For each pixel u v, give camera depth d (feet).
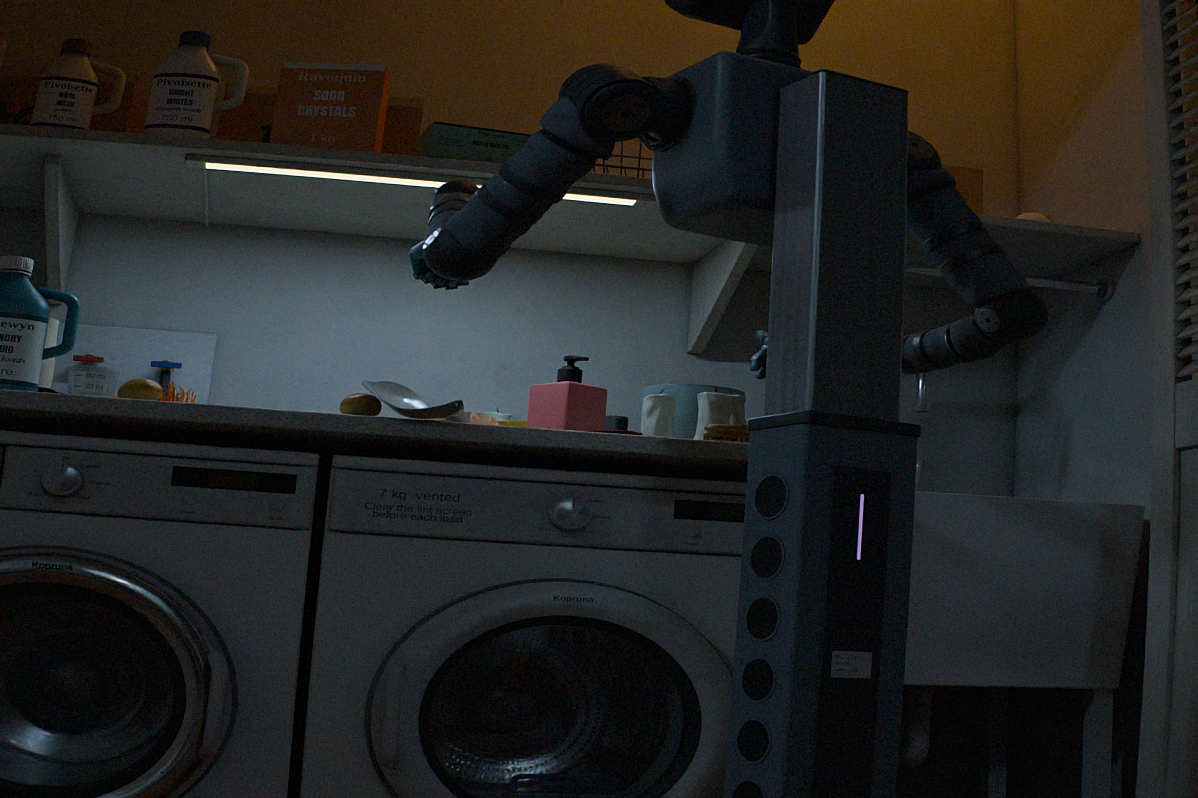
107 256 8.933
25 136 7.503
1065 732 8.632
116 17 9.209
